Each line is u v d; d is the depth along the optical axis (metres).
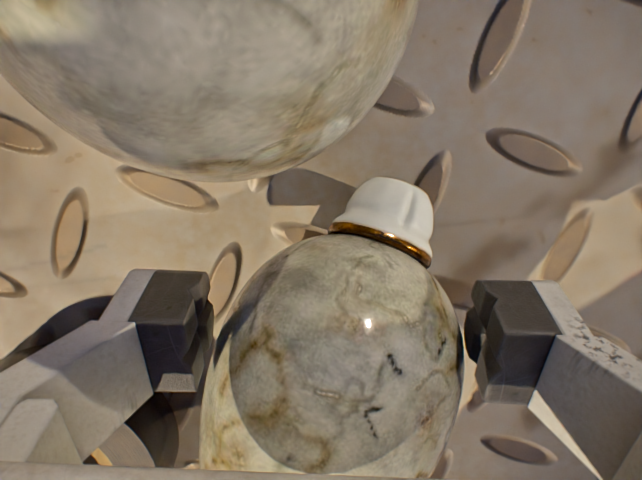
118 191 0.118
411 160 0.116
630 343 0.133
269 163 0.051
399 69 0.110
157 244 0.123
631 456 0.062
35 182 0.117
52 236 0.122
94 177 0.117
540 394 0.082
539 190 0.119
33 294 0.127
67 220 0.121
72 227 0.121
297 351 0.079
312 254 0.090
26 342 0.132
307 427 0.075
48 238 0.122
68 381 0.069
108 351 0.075
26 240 0.122
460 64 0.109
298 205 0.120
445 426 0.085
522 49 0.108
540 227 0.122
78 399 0.072
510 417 0.141
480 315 0.089
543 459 0.146
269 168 0.053
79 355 0.070
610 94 0.112
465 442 0.144
